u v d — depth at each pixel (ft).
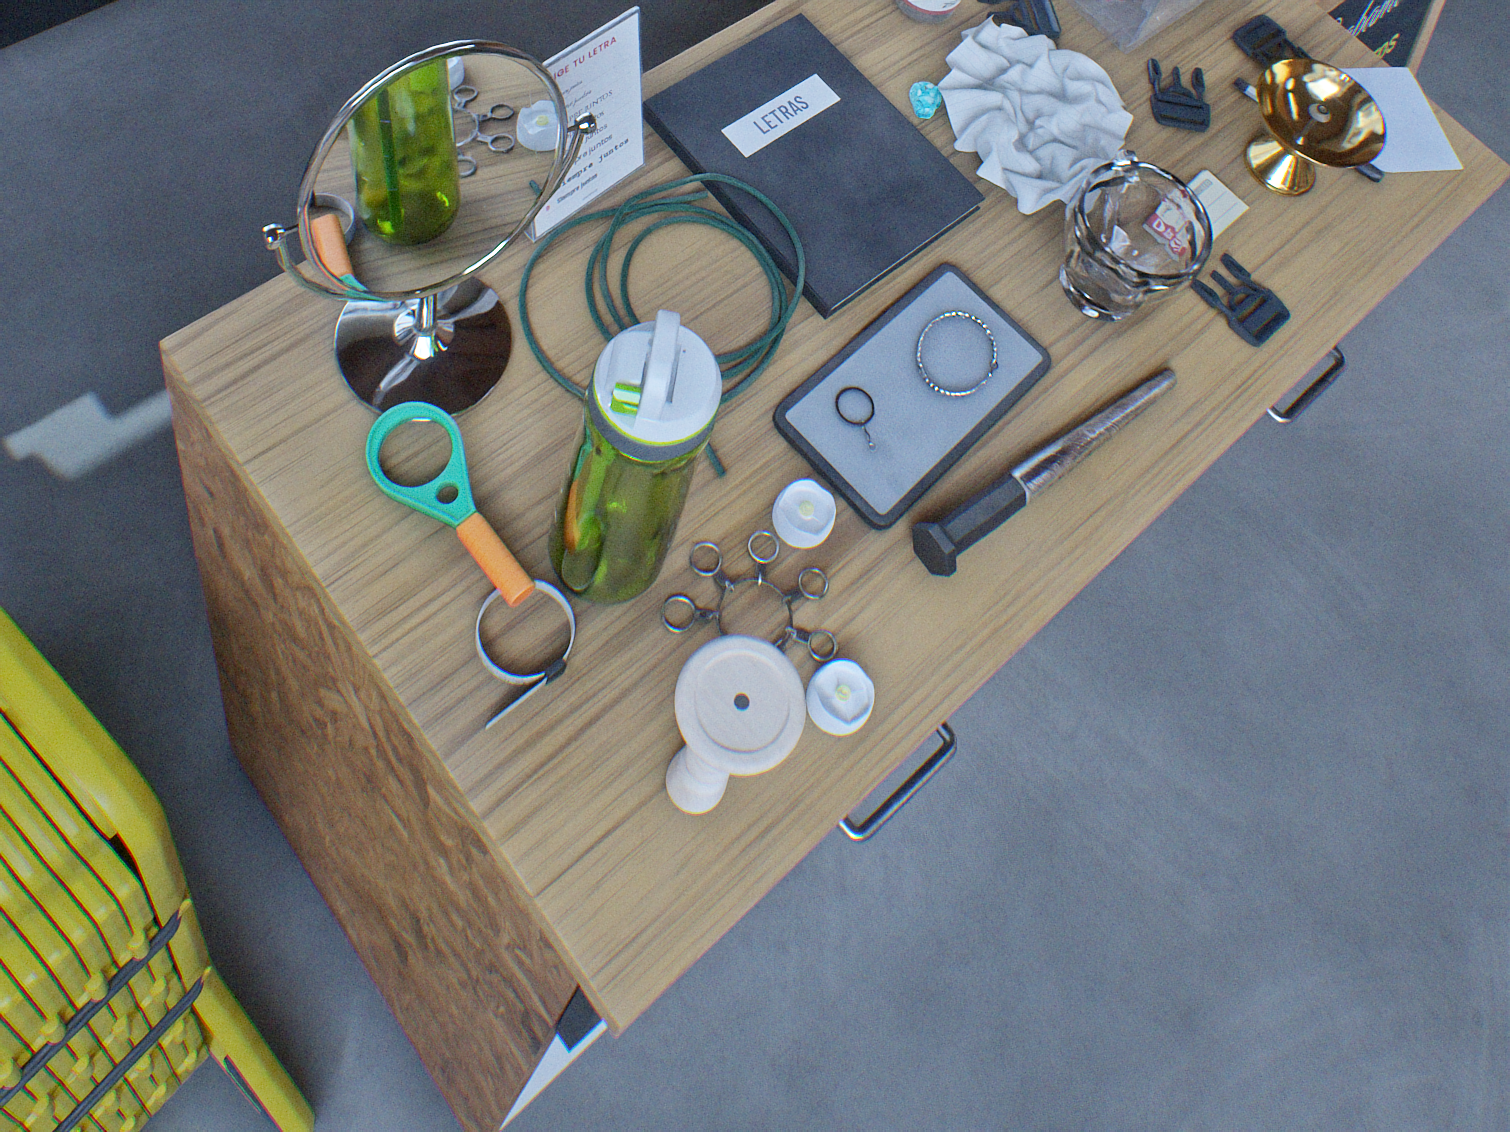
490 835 2.960
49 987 3.297
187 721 5.660
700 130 4.032
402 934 4.315
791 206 3.937
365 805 3.899
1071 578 3.509
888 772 3.172
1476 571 7.067
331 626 3.291
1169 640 6.577
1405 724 6.545
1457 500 7.283
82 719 3.269
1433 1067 5.734
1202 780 6.234
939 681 3.305
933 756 3.542
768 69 4.205
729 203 3.927
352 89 7.541
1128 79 4.512
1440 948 6.004
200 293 6.721
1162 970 5.764
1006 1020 5.562
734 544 3.407
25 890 3.343
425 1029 4.755
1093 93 4.314
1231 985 5.778
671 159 4.022
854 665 3.233
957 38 4.484
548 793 3.021
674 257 3.839
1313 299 4.138
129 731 5.603
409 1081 5.114
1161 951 5.805
